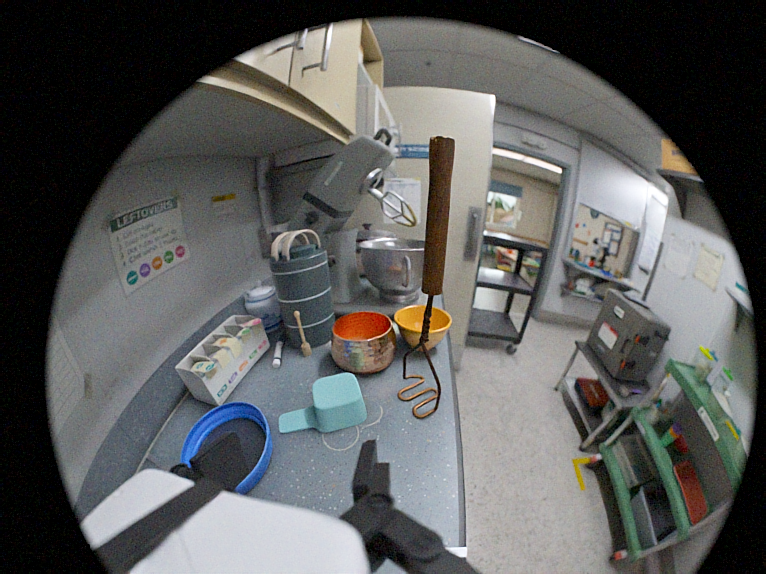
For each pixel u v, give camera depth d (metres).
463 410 1.546
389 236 0.857
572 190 1.538
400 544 0.058
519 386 1.732
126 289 0.193
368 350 0.406
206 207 0.336
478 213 1.067
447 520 0.246
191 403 0.366
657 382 0.659
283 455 0.307
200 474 0.078
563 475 1.117
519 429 1.411
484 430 1.415
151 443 0.266
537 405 1.572
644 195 1.127
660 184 0.867
